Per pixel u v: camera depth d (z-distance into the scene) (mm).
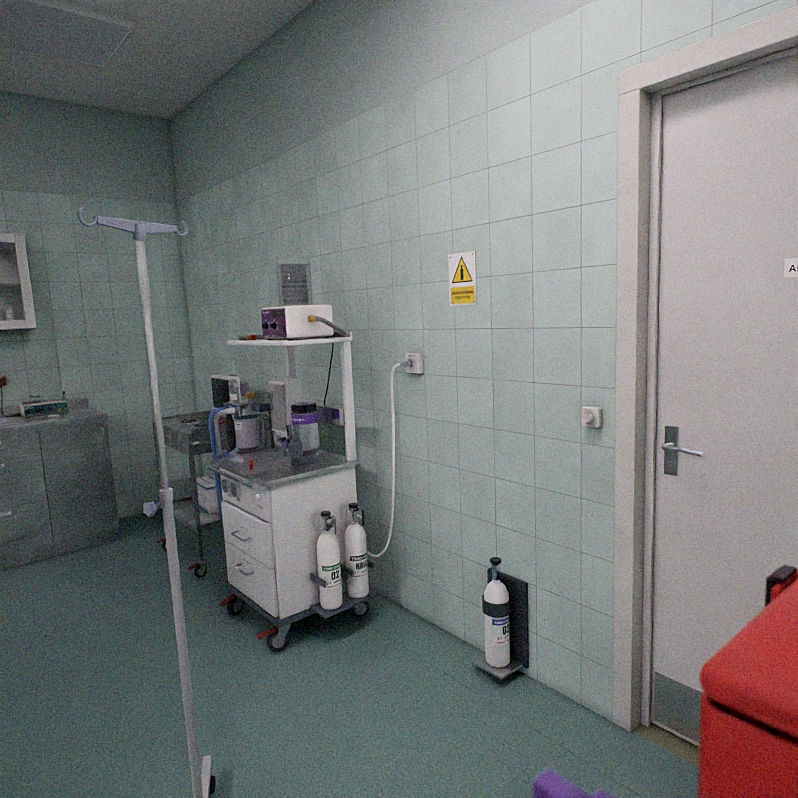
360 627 2816
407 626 2806
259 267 3711
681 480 1886
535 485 2236
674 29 1650
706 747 426
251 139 3598
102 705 2323
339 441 3253
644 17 1709
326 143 2992
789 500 1655
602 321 1935
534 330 2149
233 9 2983
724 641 1845
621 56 1775
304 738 2091
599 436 1998
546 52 1967
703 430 1813
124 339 4467
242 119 3653
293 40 3115
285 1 2930
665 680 2016
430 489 2711
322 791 1855
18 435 3626
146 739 2122
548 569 2239
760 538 1726
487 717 2157
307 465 2719
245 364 4045
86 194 4230
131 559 3754
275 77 3298
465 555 2586
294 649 2654
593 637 2121
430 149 2436
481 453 2432
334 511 2728
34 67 3543
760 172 1607
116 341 4432
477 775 1891
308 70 3045
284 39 3180
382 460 2968
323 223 3103
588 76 1864
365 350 2960
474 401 2425
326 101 2960
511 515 2349
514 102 2090
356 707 2244
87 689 2430
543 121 2009
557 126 1971
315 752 2022
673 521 1924
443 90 2340
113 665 2593
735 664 419
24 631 2919
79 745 2107
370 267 2844
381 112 2640
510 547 2375
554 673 2282
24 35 3065
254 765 1975
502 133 2147
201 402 4763
